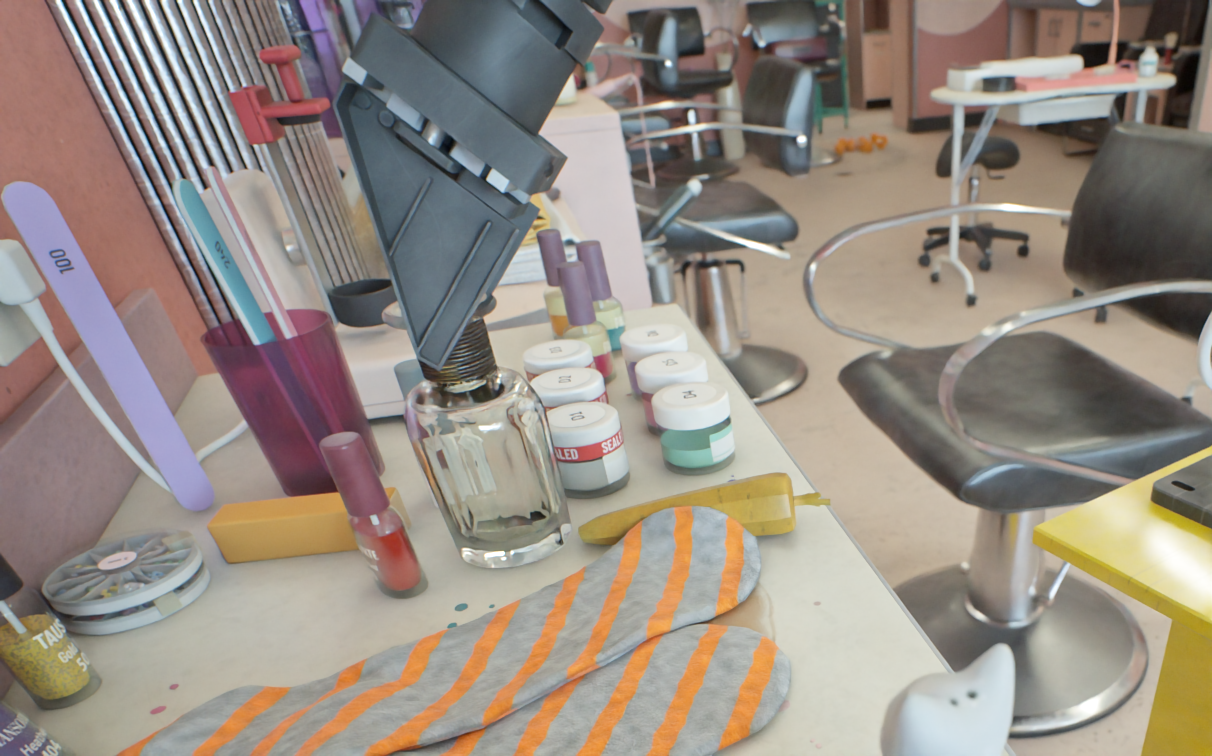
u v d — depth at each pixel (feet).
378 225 1.187
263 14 2.576
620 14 19.289
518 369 2.320
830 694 1.242
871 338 5.254
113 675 1.351
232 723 1.184
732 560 1.481
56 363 1.852
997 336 3.554
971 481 4.083
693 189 6.013
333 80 3.703
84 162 2.228
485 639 1.341
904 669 1.278
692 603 1.385
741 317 11.648
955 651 5.523
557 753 1.139
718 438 1.758
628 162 5.382
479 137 1.120
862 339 5.232
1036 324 10.918
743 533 1.508
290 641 1.401
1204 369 1.452
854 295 12.181
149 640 1.420
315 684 1.267
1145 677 5.610
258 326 1.580
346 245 2.963
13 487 1.469
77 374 1.612
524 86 1.177
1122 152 4.805
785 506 1.529
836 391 9.521
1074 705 5.282
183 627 1.445
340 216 2.926
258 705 1.218
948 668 1.278
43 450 1.582
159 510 1.778
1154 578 1.546
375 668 1.288
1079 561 1.637
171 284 2.578
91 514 1.682
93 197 2.227
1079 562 1.638
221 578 1.561
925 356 5.179
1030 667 5.393
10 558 1.413
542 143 1.236
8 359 1.486
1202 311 4.326
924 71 22.037
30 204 1.418
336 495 1.611
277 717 1.195
